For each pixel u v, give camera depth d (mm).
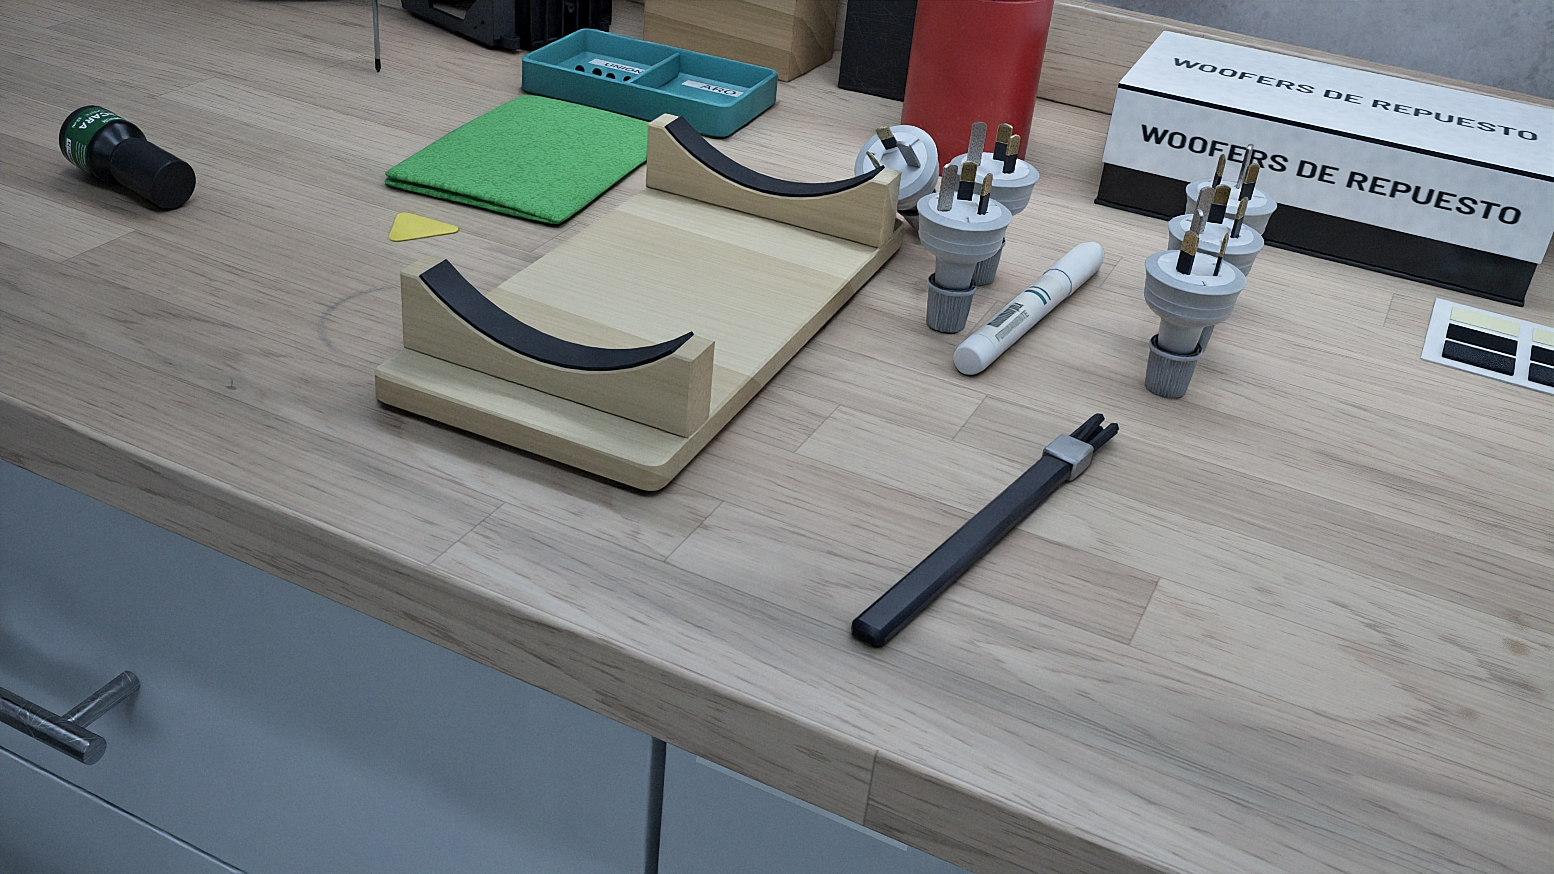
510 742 530
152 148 671
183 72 827
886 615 459
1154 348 600
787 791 441
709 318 600
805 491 527
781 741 433
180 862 678
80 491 537
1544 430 612
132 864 700
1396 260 730
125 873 707
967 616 474
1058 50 899
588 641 451
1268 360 644
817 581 483
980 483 541
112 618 612
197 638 590
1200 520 533
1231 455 573
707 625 459
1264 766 427
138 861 696
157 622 598
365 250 659
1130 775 419
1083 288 690
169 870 686
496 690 521
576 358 533
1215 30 863
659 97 812
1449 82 815
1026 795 409
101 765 671
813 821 478
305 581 501
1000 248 672
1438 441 597
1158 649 468
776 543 499
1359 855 401
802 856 488
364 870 612
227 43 874
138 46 857
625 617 459
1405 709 454
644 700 451
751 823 492
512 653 469
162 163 662
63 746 588
